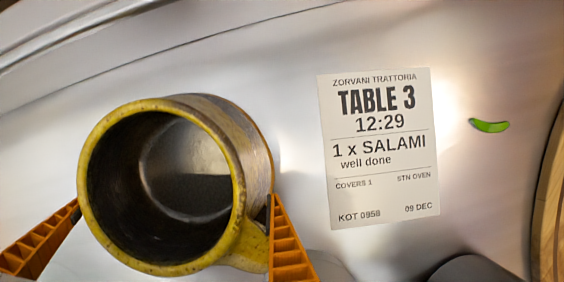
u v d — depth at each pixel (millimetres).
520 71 255
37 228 150
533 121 258
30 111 253
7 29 136
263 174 221
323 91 253
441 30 252
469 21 252
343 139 257
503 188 262
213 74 253
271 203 187
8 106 233
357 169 258
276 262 146
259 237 185
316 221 262
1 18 136
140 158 248
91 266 263
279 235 166
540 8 251
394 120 256
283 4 222
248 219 180
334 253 264
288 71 254
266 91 254
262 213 247
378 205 260
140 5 138
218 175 252
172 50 251
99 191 186
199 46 251
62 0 136
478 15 252
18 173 256
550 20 252
